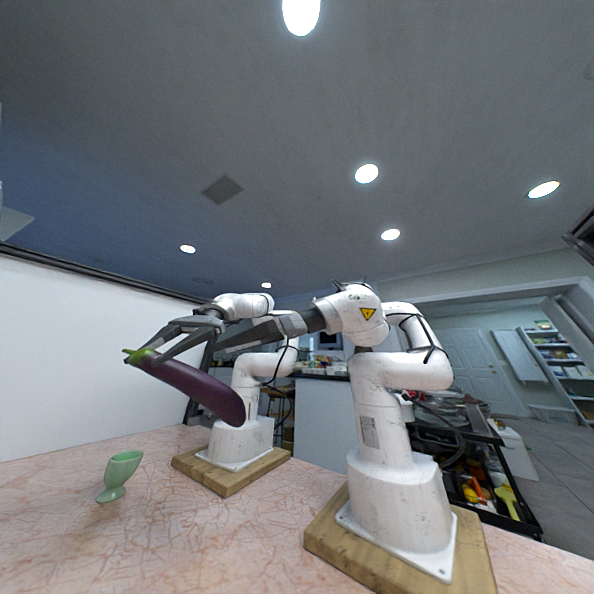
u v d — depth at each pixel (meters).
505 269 2.240
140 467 0.397
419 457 0.314
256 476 0.368
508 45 0.830
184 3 0.754
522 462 1.554
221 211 1.806
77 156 1.346
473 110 1.043
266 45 0.849
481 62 0.878
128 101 1.048
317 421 1.458
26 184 1.580
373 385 0.329
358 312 0.282
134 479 0.358
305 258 2.579
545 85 0.943
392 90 0.976
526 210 1.691
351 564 0.208
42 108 1.089
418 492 0.239
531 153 1.243
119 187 1.582
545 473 1.598
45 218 1.968
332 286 3.494
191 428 0.629
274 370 0.493
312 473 0.394
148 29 0.816
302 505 0.305
